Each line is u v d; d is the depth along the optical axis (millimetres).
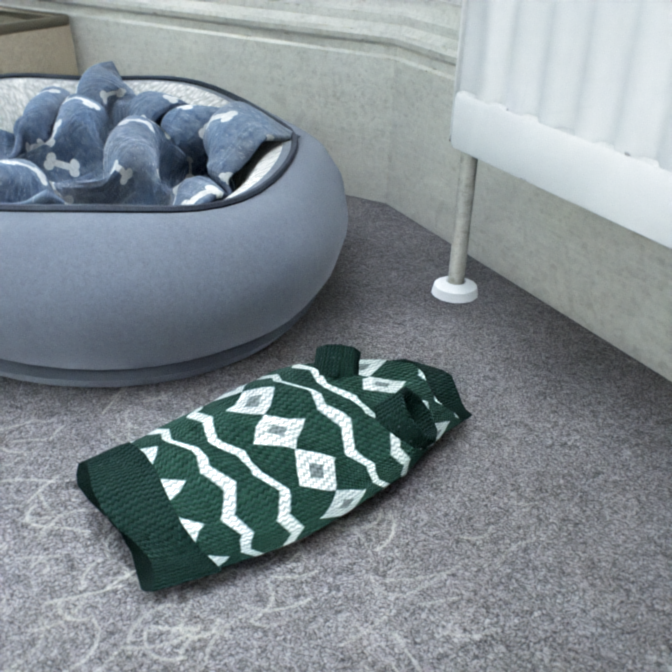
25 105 851
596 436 551
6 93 842
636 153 454
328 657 387
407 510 479
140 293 517
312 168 644
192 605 411
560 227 690
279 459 471
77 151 712
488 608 416
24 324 518
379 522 469
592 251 662
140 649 387
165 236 526
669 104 432
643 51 435
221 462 466
